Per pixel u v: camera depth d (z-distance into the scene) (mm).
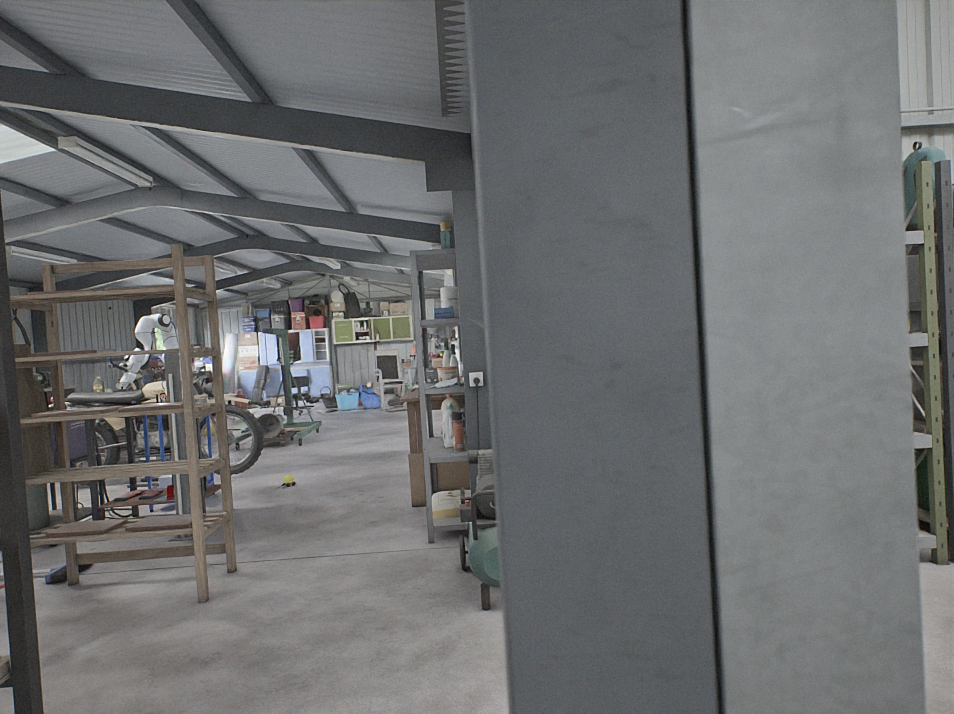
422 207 6264
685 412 602
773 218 600
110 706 2253
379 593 3110
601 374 599
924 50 3690
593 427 600
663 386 601
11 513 1830
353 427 9528
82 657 2641
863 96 599
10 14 3020
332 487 5529
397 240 8689
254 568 3585
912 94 3669
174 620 2949
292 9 2607
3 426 1822
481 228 604
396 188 5578
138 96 3501
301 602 3061
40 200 6127
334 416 11213
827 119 599
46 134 4976
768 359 603
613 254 596
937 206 3024
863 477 609
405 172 4978
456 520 3926
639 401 601
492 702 2124
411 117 3694
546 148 591
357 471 6165
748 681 612
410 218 6893
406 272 13083
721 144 596
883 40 598
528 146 591
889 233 603
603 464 601
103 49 3277
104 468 3352
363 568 3472
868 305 605
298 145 3555
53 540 3146
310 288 15367
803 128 598
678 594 607
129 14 2833
